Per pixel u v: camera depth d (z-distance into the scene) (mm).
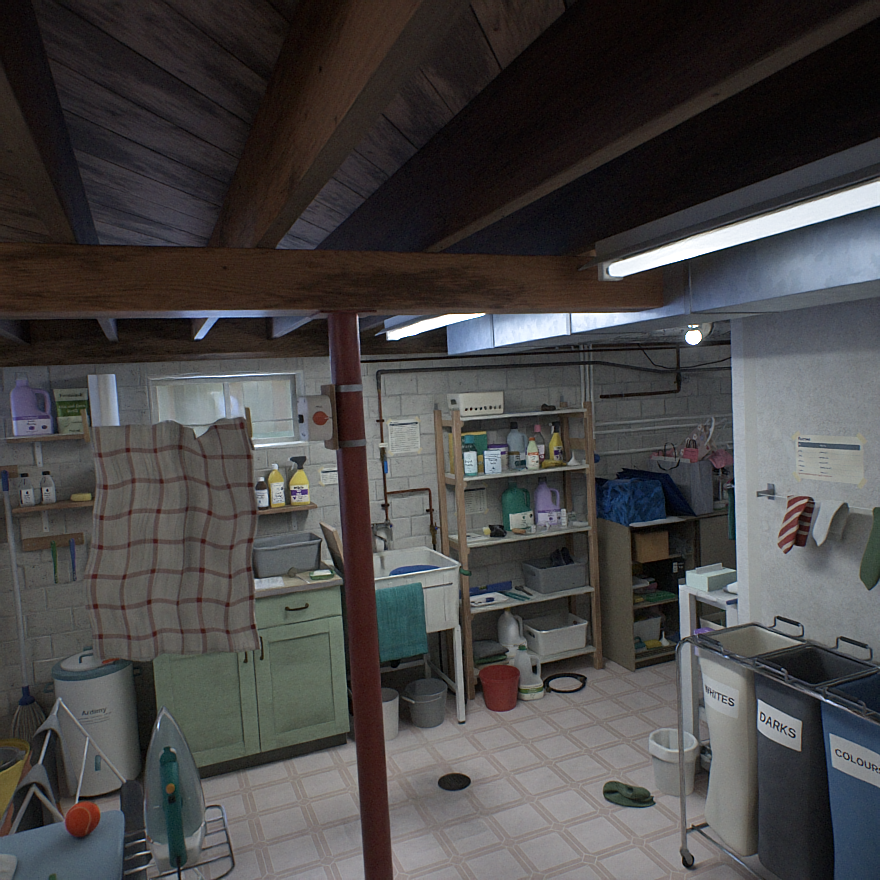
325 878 2639
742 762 2355
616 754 3404
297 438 4124
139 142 1604
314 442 3992
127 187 1921
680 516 4435
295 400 4109
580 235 1847
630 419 4799
